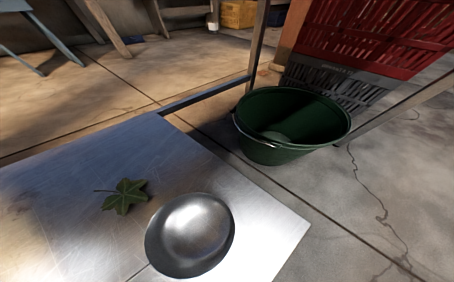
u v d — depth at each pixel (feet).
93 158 1.117
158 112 1.511
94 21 4.338
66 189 0.956
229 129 2.259
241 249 0.777
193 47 4.641
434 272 1.220
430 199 1.630
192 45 4.763
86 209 0.881
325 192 1.645
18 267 0.704
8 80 2.992
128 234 0.805
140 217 0.862
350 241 1.345
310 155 1.979
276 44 5.111
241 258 0.753
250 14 6.136
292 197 1.596
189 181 1.019
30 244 0.763
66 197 0.923
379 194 1.650
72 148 1.172
